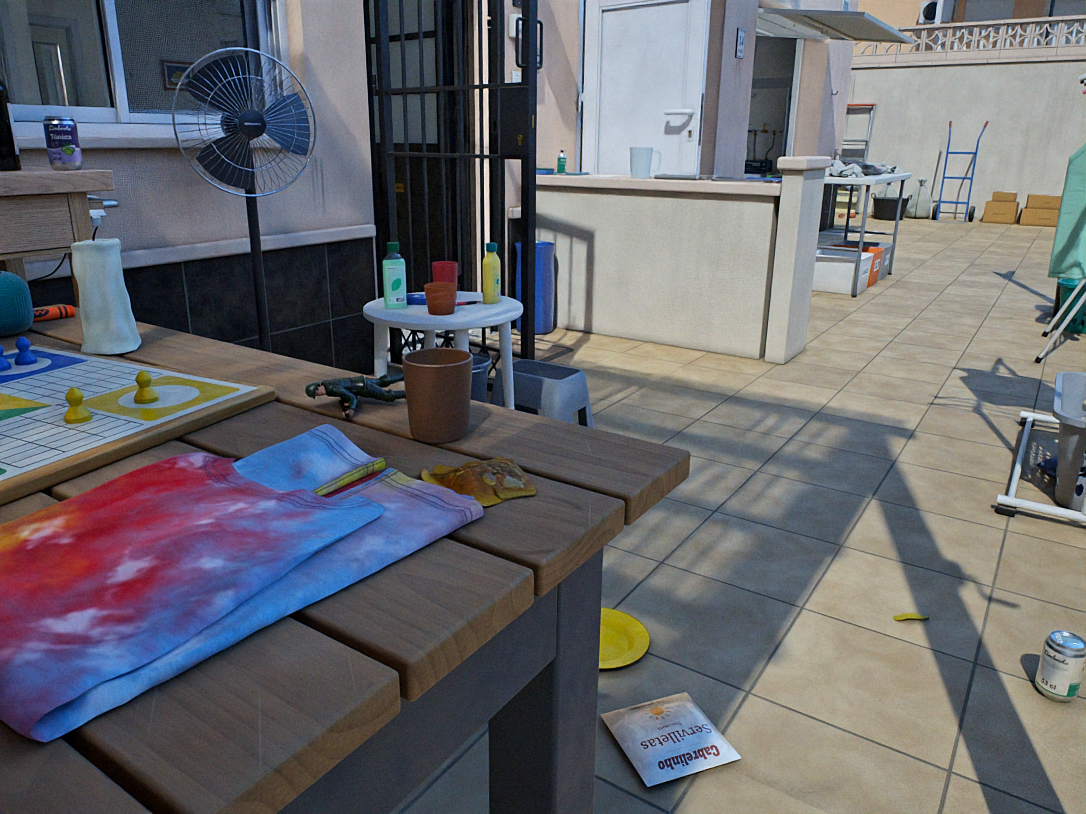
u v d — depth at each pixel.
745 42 6.086
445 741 0.423
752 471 2.386
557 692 0.526
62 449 0.529
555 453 0.561
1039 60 9.467
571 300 4.095
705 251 3.620
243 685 0.321
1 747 0.287
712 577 1.805
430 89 2.907
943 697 1.419
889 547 1.944
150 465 0.501
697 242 3.631
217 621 0.356
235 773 0.277
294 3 2.759
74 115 2.353
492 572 0.407
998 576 1.817
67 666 0.309
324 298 3.055
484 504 0.479
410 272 3.223
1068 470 2.124
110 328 0.798
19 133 2.216
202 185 2.559
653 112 4.016
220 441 0.578
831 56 8.001
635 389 3.161
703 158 6.036
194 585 0.373
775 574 1.819
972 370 3.462
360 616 0.368
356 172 3.088
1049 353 3.753
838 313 4.589
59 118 1.721
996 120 9.878
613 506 0.481
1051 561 1.884
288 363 0.779
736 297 3.590
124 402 0.623
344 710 0.308
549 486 0.508
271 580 0.382
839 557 1.896
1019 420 2.842
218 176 2.312
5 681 0.300
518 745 0.558
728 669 1.491
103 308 0.793
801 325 3.655
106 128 2.409
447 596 0.385
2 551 0.403
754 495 2.224
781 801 1.193
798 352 3.694
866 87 10.611
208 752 0.286
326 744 0.301
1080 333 4.154
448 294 2.097
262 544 0.411
